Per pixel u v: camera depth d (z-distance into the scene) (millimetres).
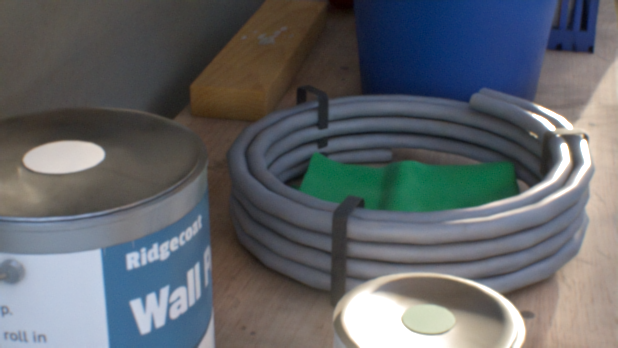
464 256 798
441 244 798
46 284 547
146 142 629
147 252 565
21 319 556
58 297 551
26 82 952
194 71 1418
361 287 614
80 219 540
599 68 1366
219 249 908
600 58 1404
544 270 836
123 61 1180
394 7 1132
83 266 547
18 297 551
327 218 801
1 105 911
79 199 558
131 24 1179
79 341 564
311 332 792
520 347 564
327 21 1545
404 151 1108
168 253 577
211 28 1476
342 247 795
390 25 1145
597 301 839
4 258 542
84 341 565
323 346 775
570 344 782
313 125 1029
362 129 1052
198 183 594
